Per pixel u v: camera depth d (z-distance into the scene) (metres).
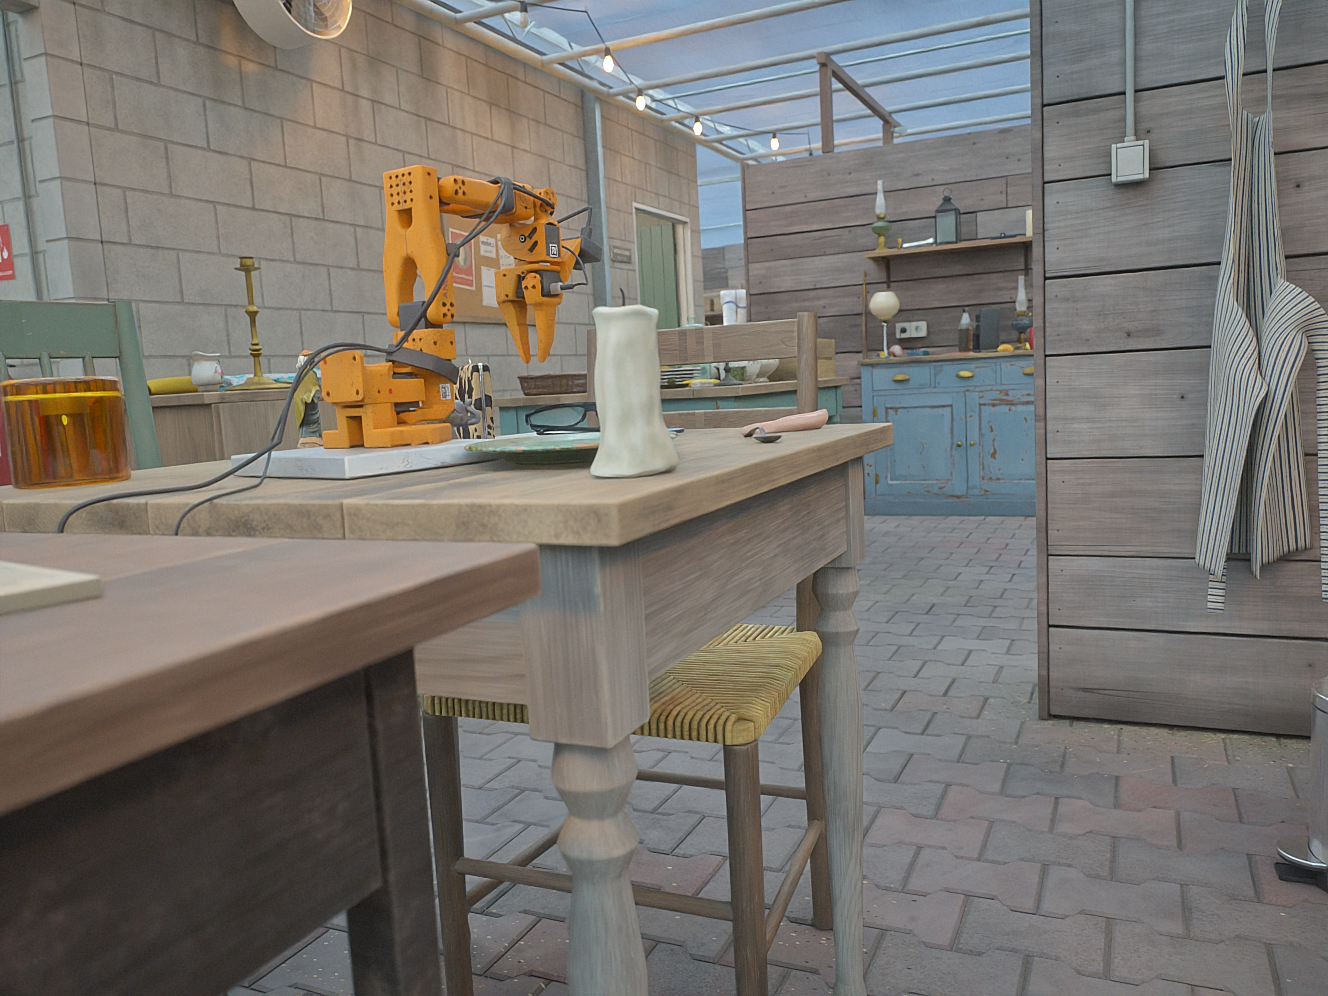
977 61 6.398
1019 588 3.673
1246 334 1.917
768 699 1.154
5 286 3.836
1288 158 1.993
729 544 0.814
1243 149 1.966
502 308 1.097
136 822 0.333
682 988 1.379
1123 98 2.099
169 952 0.345
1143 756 2.082
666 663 0.706
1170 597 2.182
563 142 6.448
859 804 1.195
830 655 1.175
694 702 1.147
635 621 0.649
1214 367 2.013
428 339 0.935
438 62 5.300
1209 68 2.029
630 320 0.679
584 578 0.610
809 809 1.477
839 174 5.996
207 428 2.102
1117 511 2.205
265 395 2.216
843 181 5.992
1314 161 1.976
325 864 0.411
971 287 5.766
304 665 0.352
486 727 2.495
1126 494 2.193
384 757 0.455
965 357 5.363
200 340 3.959
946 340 5.859
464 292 5.485
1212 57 2.025
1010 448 5.345
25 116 3.670
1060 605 2.279
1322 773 1.518
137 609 0.382
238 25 4.125
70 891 0.313
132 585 0.434
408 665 0.469
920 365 5.484
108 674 0.290
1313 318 1.868
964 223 5.738
